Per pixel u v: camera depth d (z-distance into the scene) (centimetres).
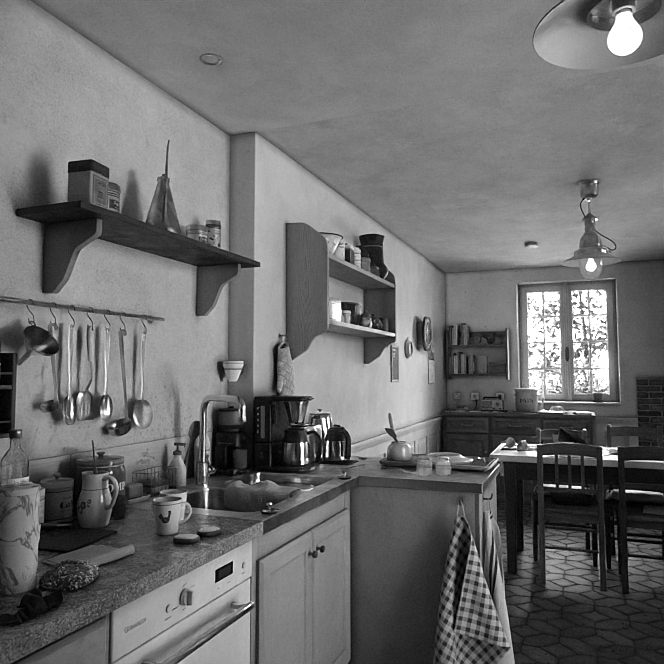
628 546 459.8
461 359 671.8
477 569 235.4
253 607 171.1
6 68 179.0
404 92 249.6
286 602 200.5
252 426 280.5
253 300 284.6
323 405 358.0
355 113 269.7
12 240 179.3
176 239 212.5
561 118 275.4
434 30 204.4
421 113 269.8
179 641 149.2
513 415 615.1
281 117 273.8
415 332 566.7
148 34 206.6
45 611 112.7
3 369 170.9
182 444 236.8
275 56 221.1
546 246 554.6
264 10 193.0
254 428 275.1
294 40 210.4
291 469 267.5
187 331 258.6
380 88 246.1
